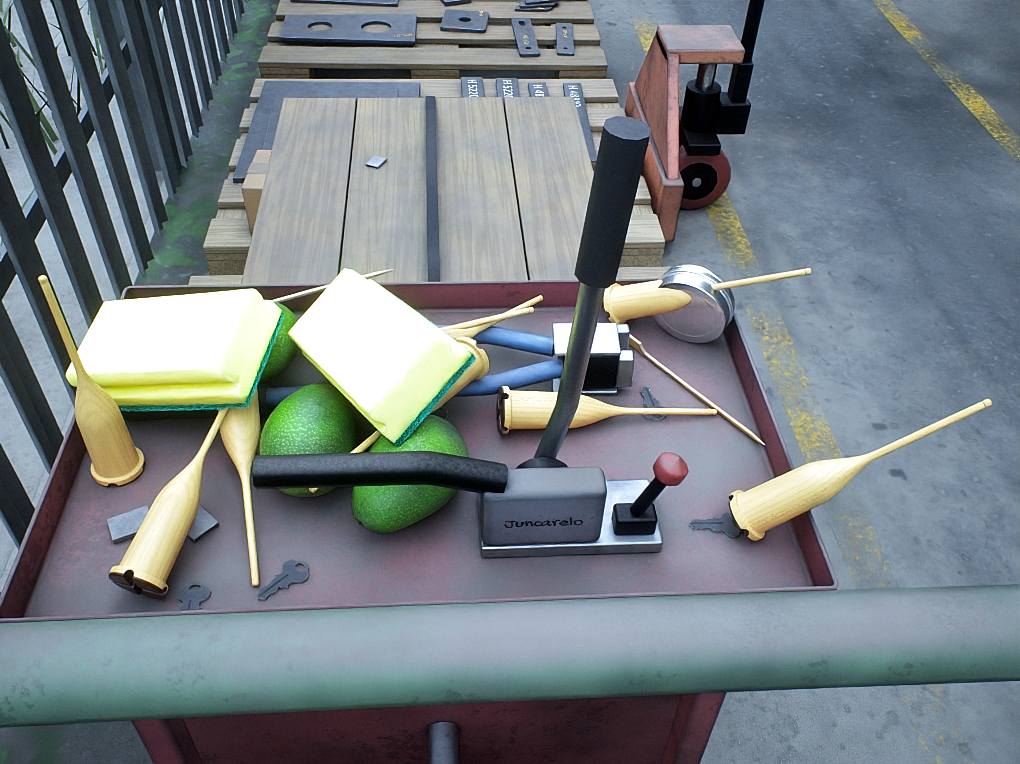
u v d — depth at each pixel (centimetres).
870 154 258.8
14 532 139.6
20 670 37.0
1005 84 293.4
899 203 240.4
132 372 66.8
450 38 276.2
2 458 134.6
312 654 37.7
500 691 38.5
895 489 168.7
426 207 132.5
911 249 225.1
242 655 37.6
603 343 74.8
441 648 38.1
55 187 155.4
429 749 94.9
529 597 59.1
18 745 129.6
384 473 58.6
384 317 66.3
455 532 66.6
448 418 75.0
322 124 149.3
